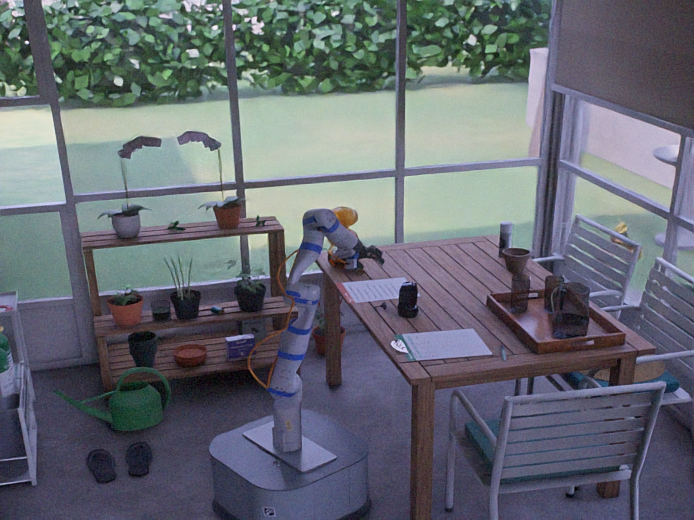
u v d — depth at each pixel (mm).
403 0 4314
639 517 3490
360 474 3402
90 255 4194
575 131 4657
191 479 3751
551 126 4777
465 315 3560
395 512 3530
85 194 4336
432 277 3937
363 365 4652
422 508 3389
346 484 3367
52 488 3712
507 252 3989
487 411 4218
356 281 3897
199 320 4258
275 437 3413
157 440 4027
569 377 3675
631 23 3934
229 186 4488
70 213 4355
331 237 3253
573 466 3008
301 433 3428
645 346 3296
